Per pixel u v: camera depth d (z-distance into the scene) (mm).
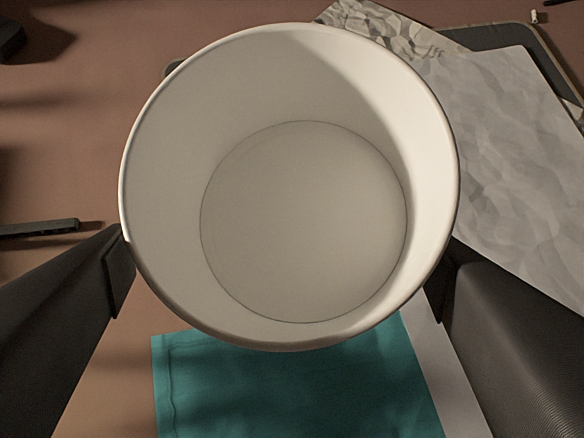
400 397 286
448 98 400
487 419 92
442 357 299
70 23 415
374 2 461
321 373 289
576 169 374
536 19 460
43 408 83
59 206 330
